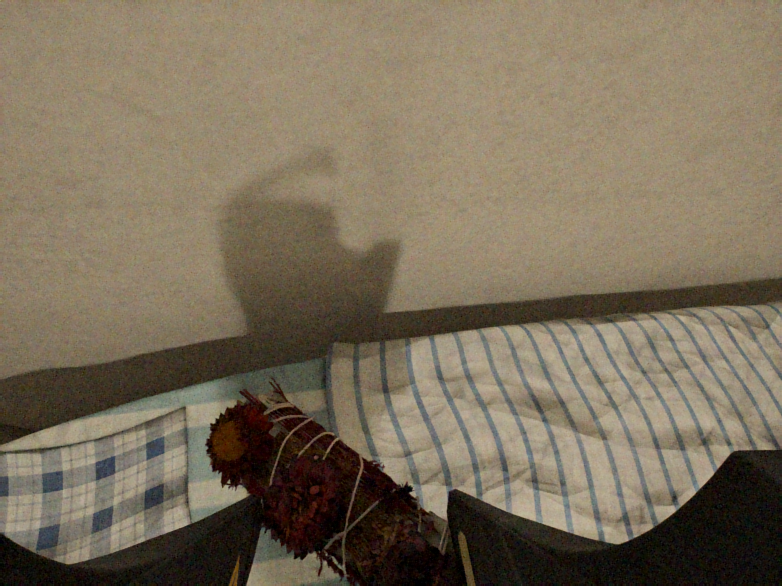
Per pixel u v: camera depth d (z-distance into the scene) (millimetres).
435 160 231
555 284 422
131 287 303
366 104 191
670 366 339
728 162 275
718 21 179
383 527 131
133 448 260
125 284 298
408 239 302
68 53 151
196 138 193
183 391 283
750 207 336
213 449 145
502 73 187
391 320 443
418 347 313
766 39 192
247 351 461
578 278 417
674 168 272
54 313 319
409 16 158
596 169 261
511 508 271
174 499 250
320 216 261
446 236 306
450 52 174
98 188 212
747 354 354
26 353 377
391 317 435
